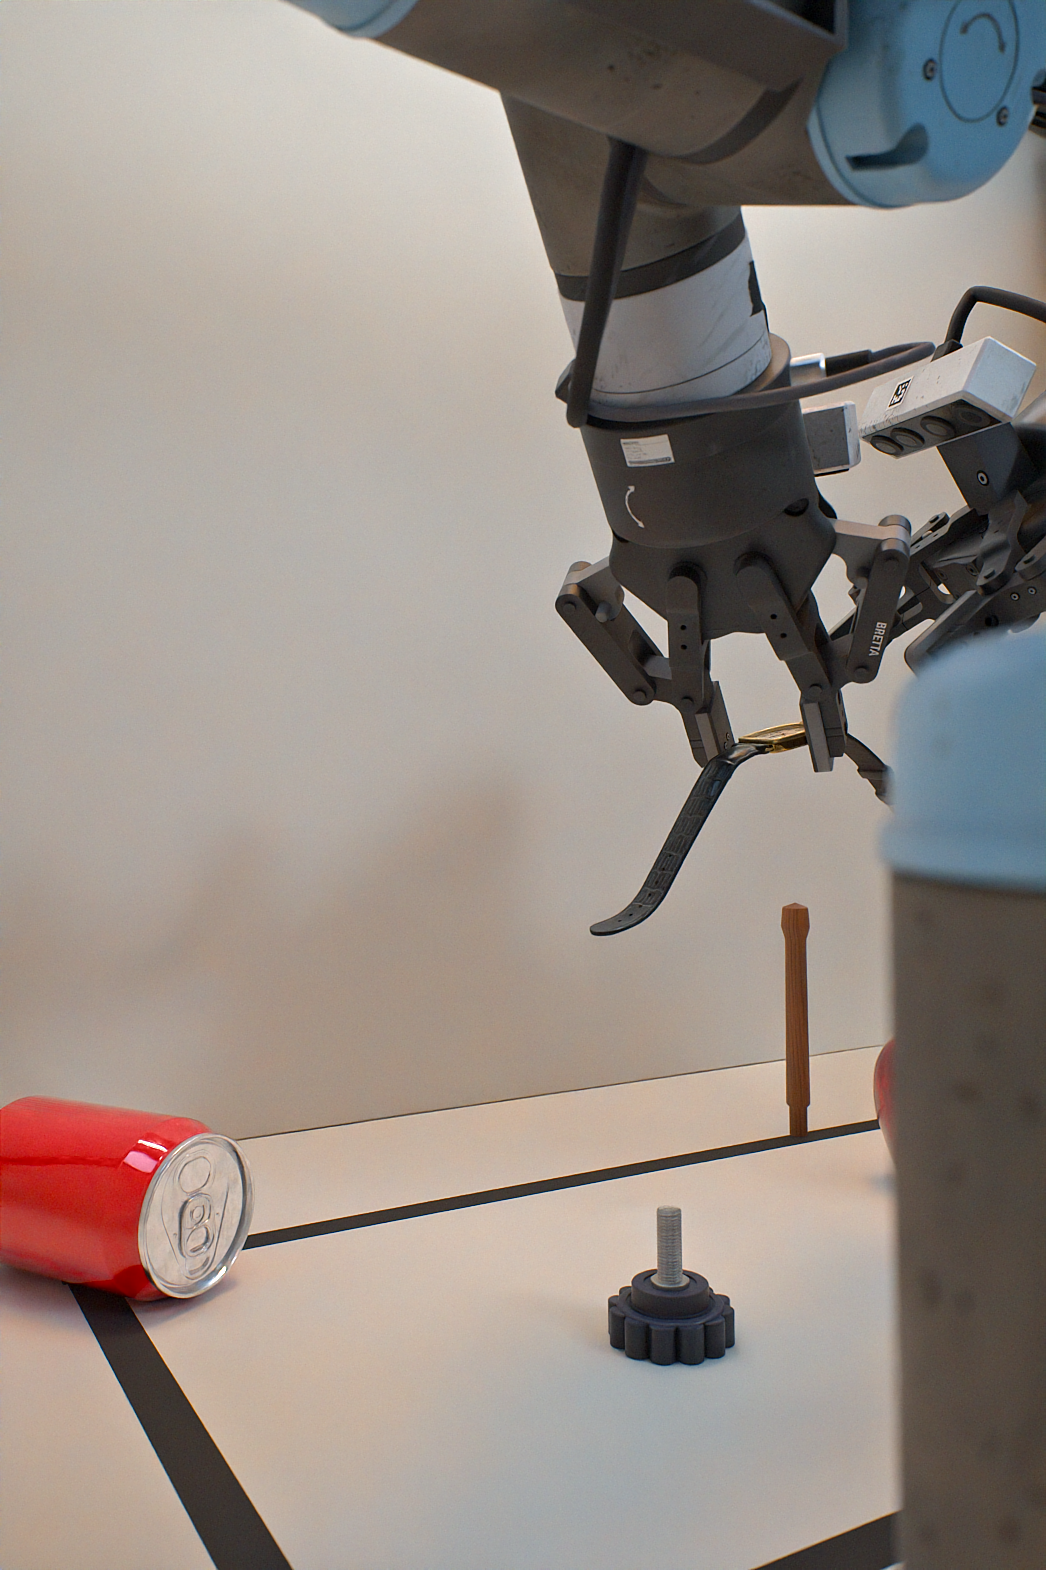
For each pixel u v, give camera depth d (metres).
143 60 0.790
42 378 0.760
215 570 0.808
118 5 0.784
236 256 0.817
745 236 0.410
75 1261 0.543
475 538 0.895
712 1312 0.504
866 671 0.487
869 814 1.067
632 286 0.398
